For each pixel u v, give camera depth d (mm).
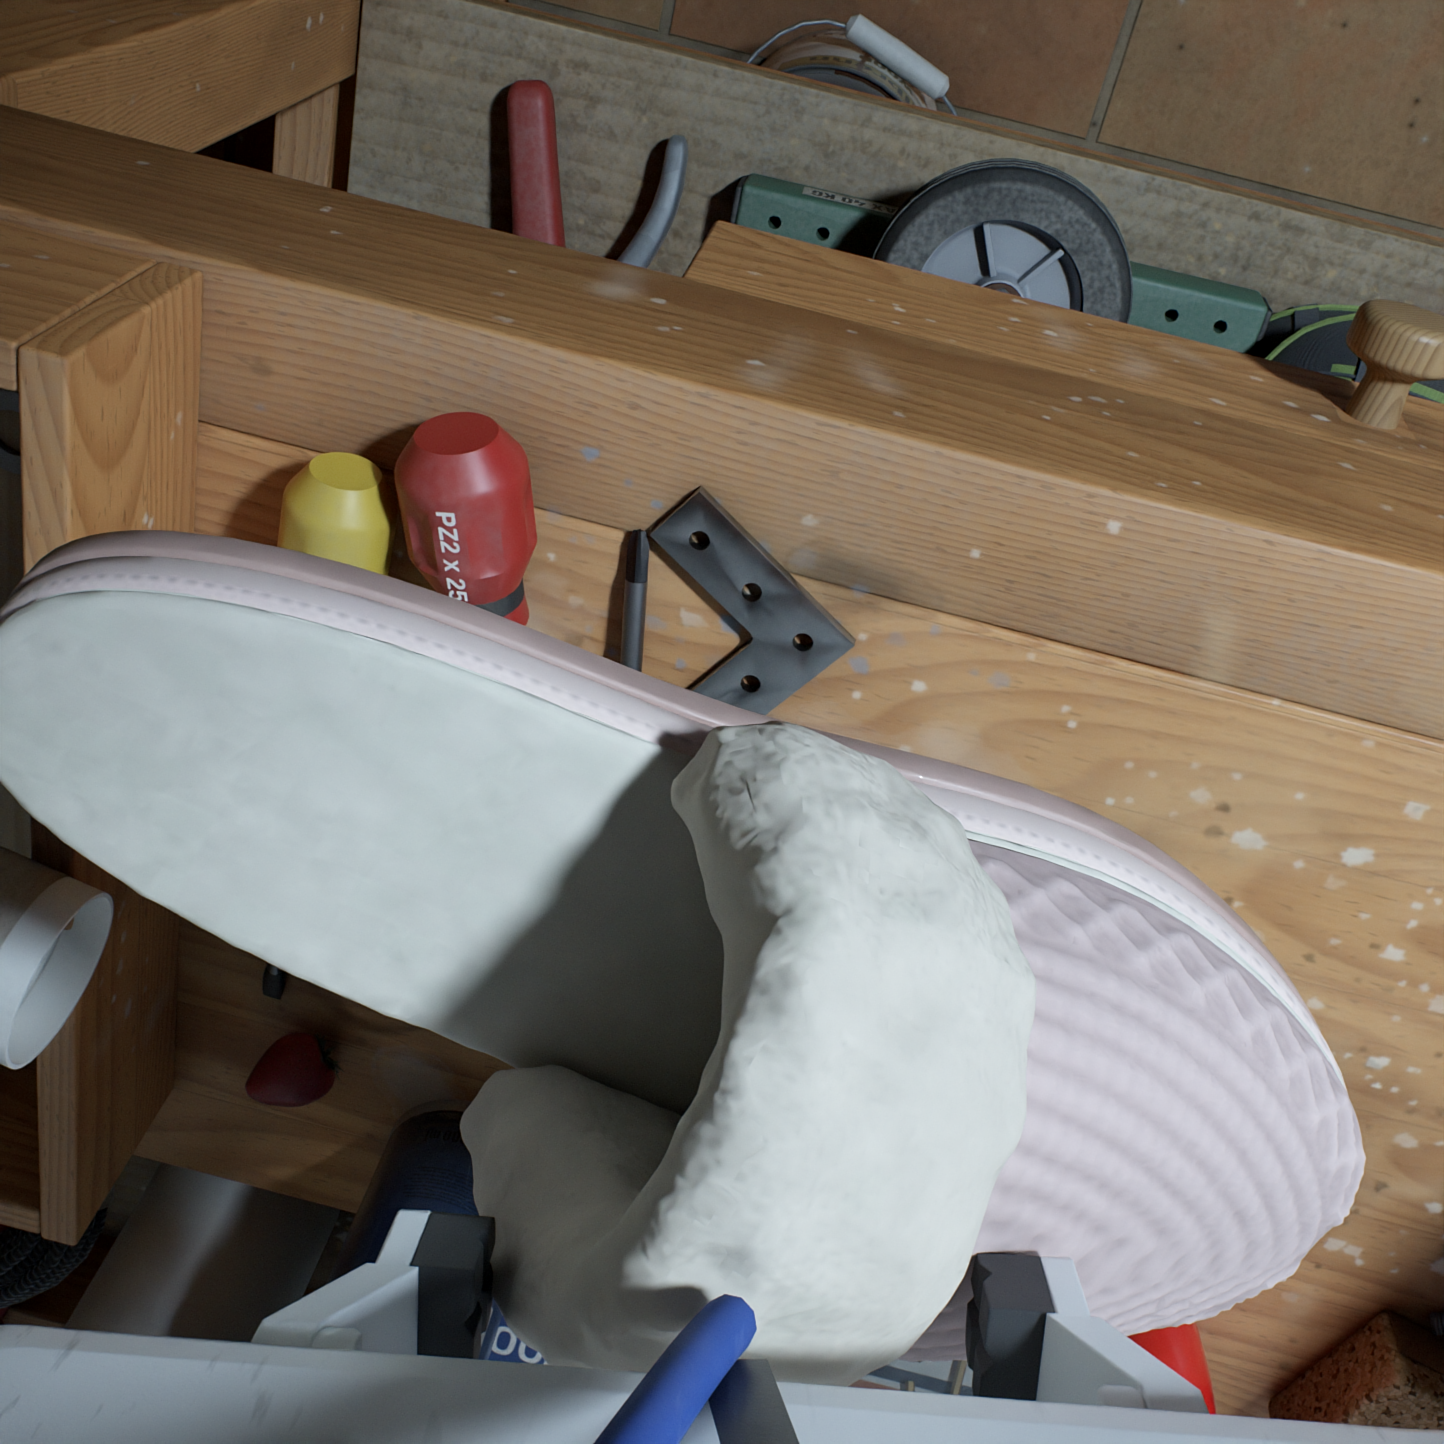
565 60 811
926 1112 209
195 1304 560
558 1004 270
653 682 266
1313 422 494
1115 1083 239
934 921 218
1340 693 424
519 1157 255
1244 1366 560
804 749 233
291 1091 524
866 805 227
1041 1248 247
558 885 259
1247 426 471
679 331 437
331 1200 584
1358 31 1110
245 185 464
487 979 267
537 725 245
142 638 234
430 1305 230
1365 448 483
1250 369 528
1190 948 263
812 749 234
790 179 825
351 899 258
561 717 246
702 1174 204
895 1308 215
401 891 257
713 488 420
